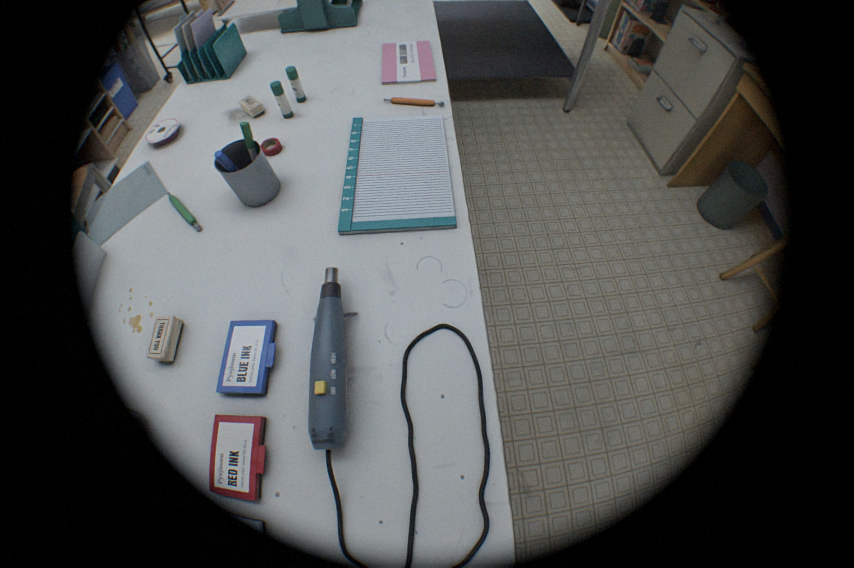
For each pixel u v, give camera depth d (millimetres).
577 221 1443
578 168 1640
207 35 792
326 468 335
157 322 406
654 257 1324
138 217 552
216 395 378
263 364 389
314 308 451
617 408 988
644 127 1667
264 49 926
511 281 1277
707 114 1261
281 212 554
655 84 1537
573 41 2497
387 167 604
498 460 339
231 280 477
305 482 325
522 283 1271
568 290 1249
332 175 604
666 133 1499
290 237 523
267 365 389
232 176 492
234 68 850
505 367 1086
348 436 356
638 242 1371
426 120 686
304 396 382
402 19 1017
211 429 353
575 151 1715
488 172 1630
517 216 1465
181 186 596
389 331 431
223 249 510
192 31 721
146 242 519
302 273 484
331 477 310
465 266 487
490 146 1745
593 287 1253
